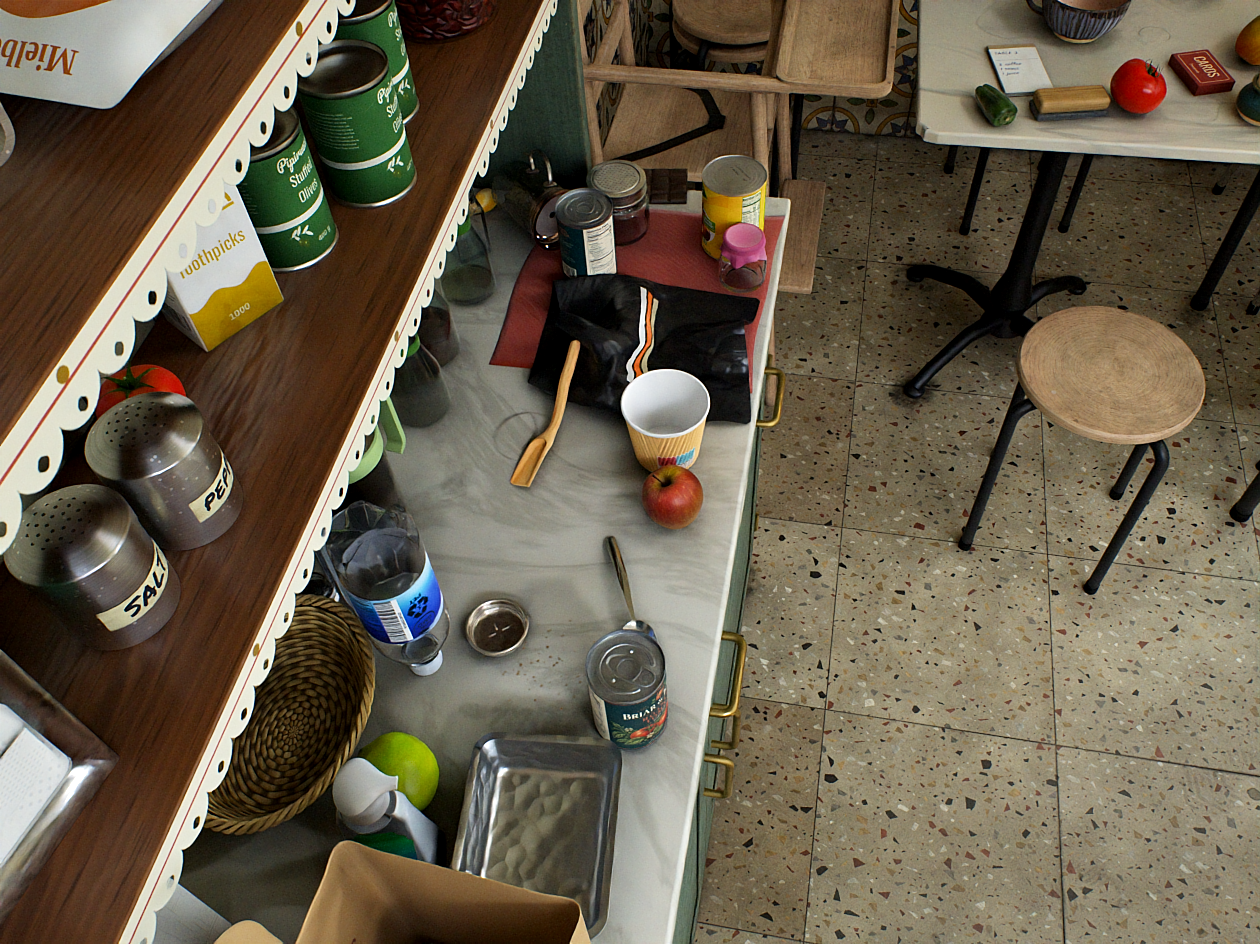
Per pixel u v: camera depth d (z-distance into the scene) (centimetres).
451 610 102.8
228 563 68.6
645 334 119.4
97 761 59.0
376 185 87.7
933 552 210.4
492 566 105.6
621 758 88.5
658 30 278.2
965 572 207.4
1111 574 205.8
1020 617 201.0
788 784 183.4
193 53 58.9
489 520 109.0
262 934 57.8
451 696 97.4
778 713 191.3
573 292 125.5
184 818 59.7
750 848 177.2
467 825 85.8
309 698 97.3
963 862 174.5
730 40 234.6
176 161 53.0
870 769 184.5
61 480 73.2
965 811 179.5
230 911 86.7
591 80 182.4
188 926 78.8
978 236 265.0
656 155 198.9
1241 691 190.5
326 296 83.2
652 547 106.3
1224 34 183.9
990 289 253.7
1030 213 213.9
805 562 210.1
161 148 53.7
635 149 200.2
